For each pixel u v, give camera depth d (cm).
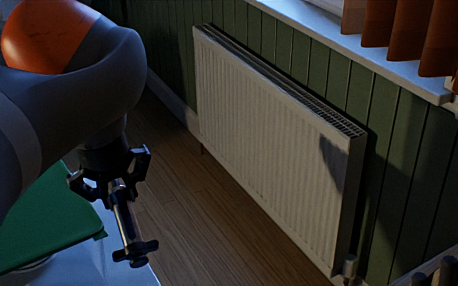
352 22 138.6
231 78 206.7
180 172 257.0
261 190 211.7
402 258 158.7
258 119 196.6
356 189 163.6
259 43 197.8
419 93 128.7
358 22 138.8
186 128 290.7
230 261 207.6
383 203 159.3
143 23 310.3
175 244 216.1
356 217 173.9
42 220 95.2
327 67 164.9
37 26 58.4
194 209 234.0
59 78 52.4
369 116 153.8
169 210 233.8
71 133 53.6
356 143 152.3
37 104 49.5
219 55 209.6
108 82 56.7
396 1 126.9
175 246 215.1
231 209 233.4
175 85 291.8
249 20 199.6
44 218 95.6
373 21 129.2
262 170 206.1
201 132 252.1
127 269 108.1
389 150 150.3
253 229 222.5
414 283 61.5
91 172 78.3
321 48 164.9
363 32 131.3
